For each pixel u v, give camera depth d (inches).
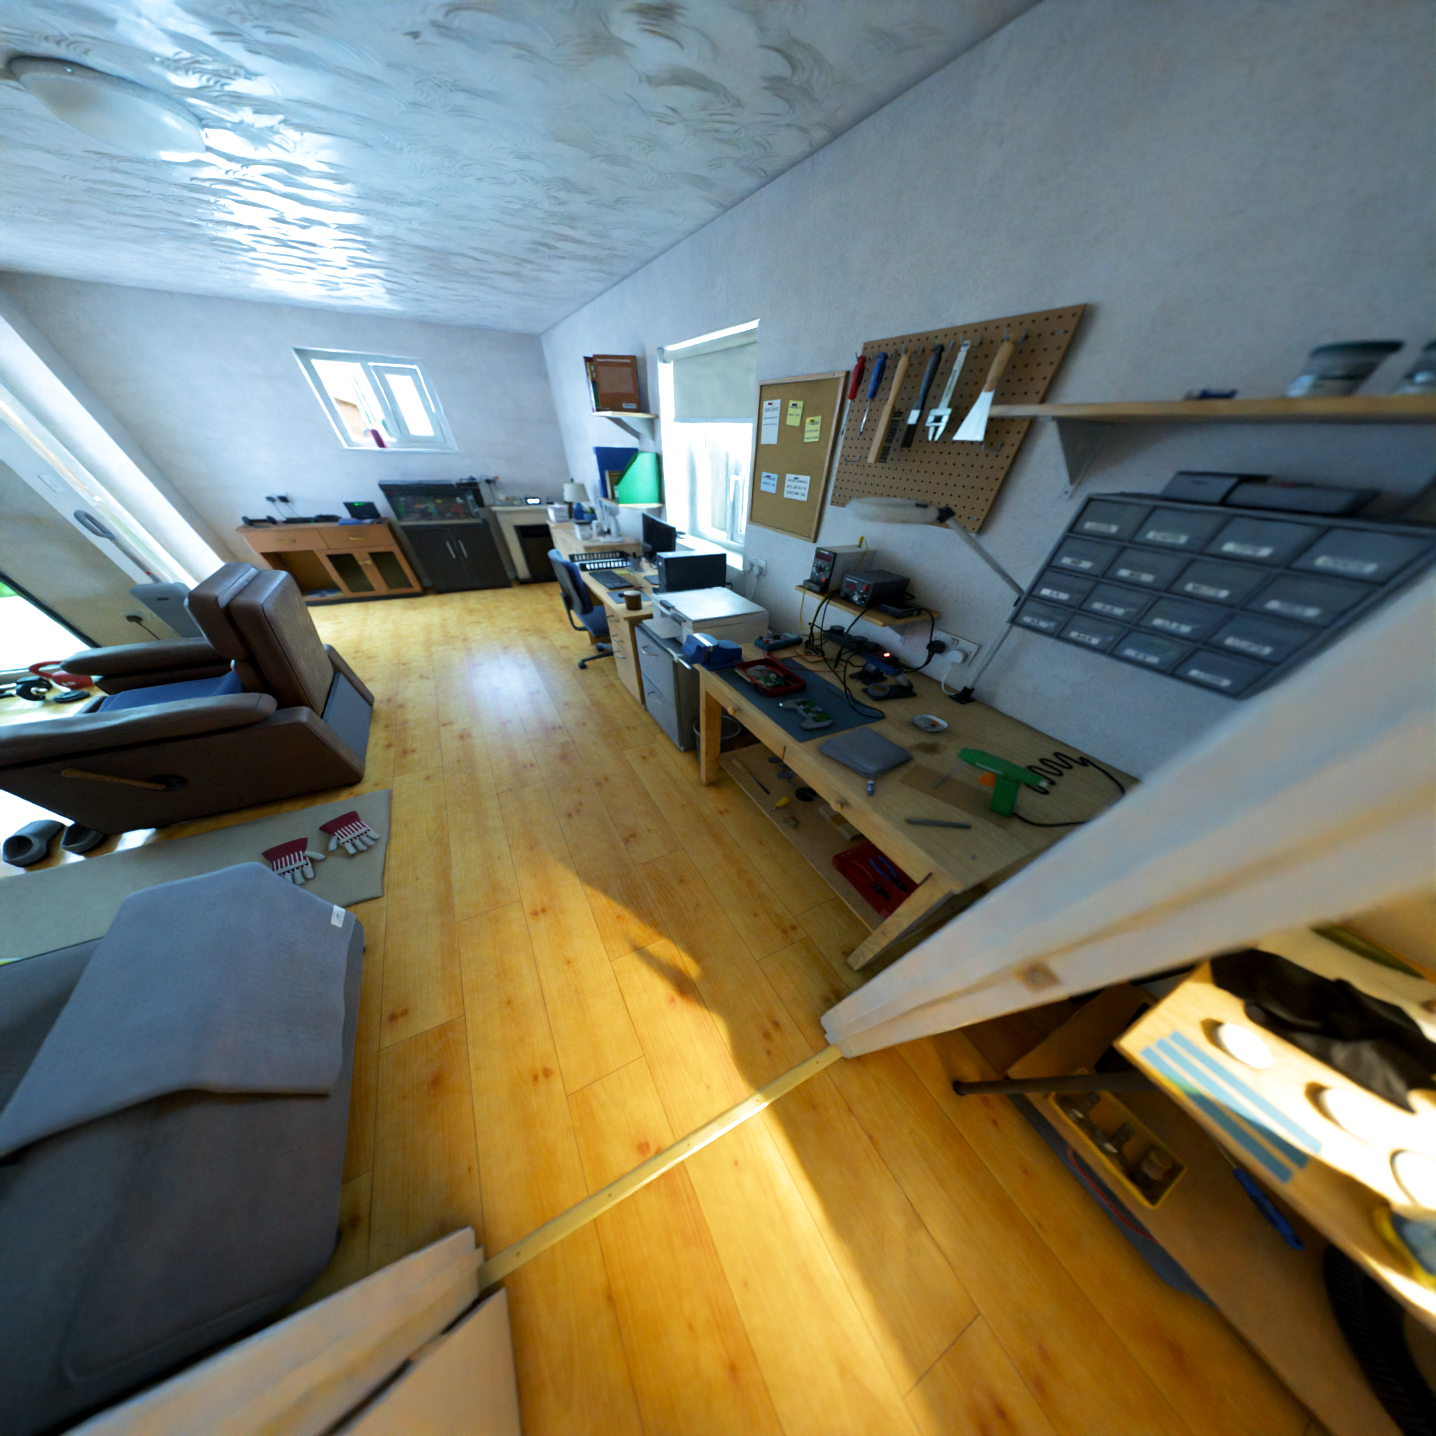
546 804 71.39
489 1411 24.88
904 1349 29.69
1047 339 31.31
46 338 96.08
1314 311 22.58
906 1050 44.32
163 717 53.45
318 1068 33.80
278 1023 32.63
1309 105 20.75
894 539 49.70
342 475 132.68
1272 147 21.92
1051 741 41.68
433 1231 33.27
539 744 84.82
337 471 131.58
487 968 49.51
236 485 124.66
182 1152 23.94
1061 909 15.12
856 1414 27.65
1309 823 9.17
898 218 37.35
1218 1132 20.14
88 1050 25.53
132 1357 19.58
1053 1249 33.65
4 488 76.40
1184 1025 23.75
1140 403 23.27
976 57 29.72
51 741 49.83
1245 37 21.47
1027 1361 29.48
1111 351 29.40
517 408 139.13
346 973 42.88
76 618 91.79
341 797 71.01
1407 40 18.49
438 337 121.22
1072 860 14.59
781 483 61.97
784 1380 28.55
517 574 171.67
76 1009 27.19
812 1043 44.53
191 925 32.21
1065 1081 28.96
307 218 59.51
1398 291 20.58
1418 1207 17.25
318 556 132.27
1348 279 21.50
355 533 132.17
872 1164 37.24
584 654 119.44
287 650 59.65
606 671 111.51
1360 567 20.67
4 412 94.96
